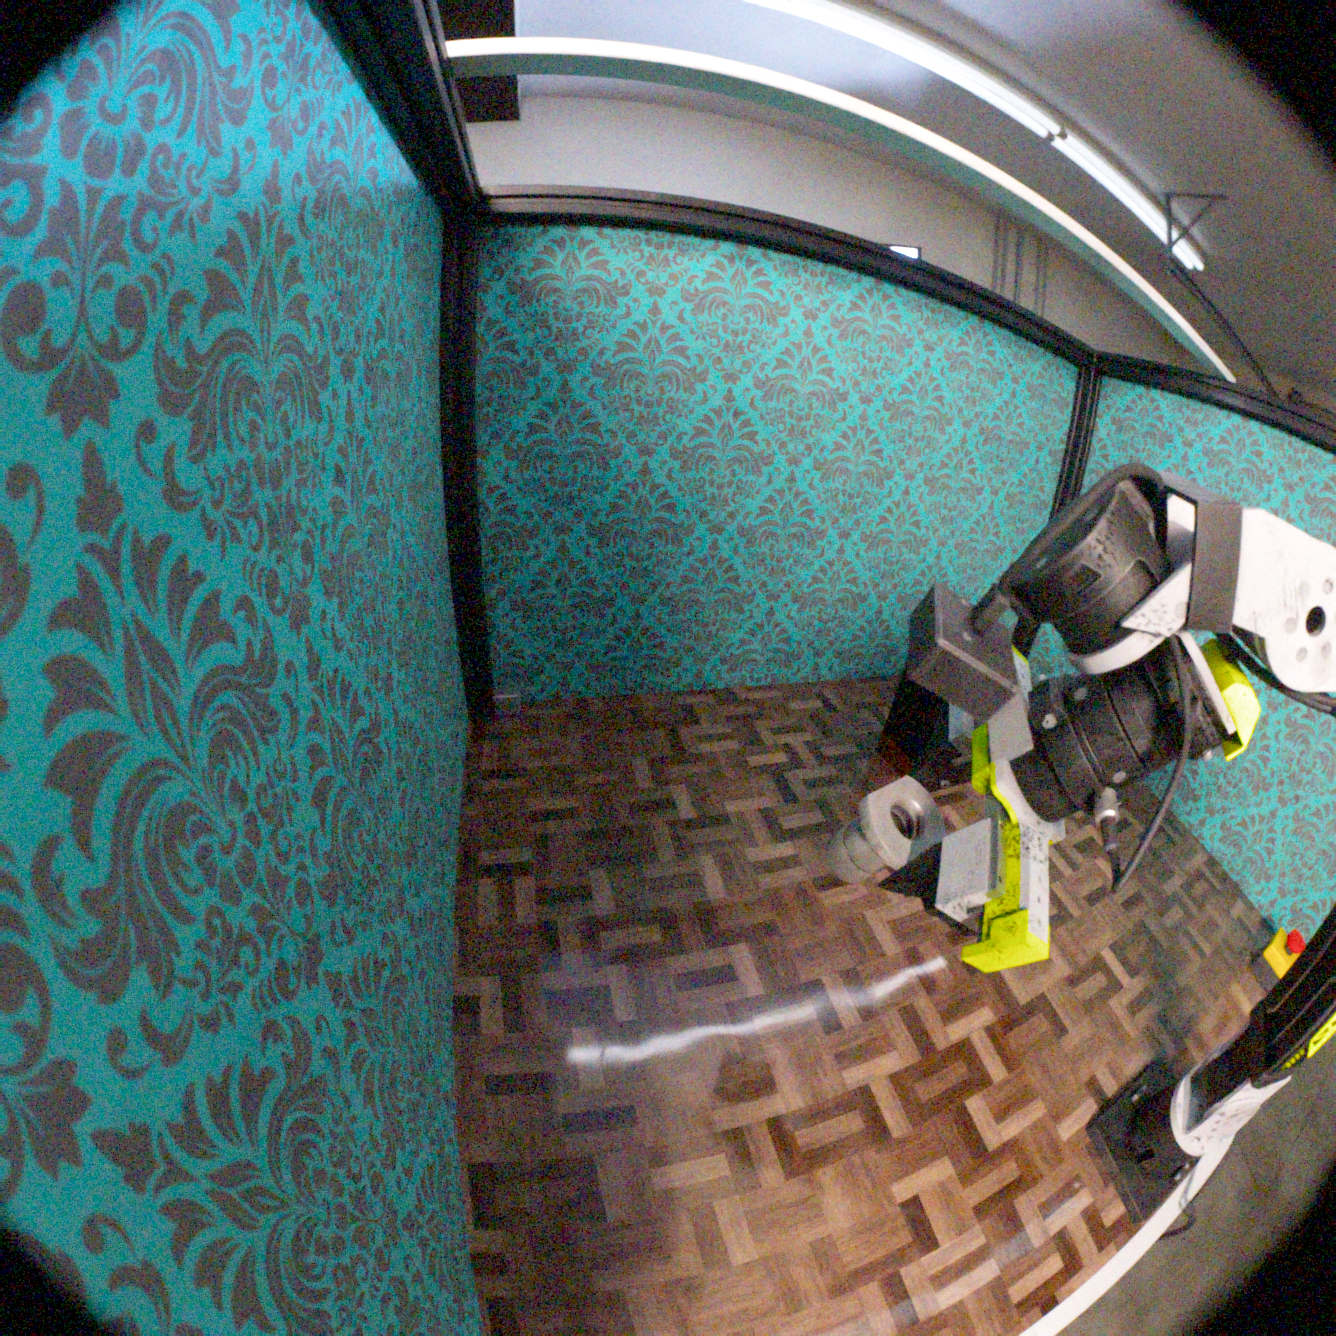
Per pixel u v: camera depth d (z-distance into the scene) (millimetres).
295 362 172
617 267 519
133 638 91
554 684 813
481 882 521
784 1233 231
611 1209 252
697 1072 361
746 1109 330
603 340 568
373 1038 208
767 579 795
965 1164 255
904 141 235
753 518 738
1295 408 268
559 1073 353
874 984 431
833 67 881
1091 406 685
